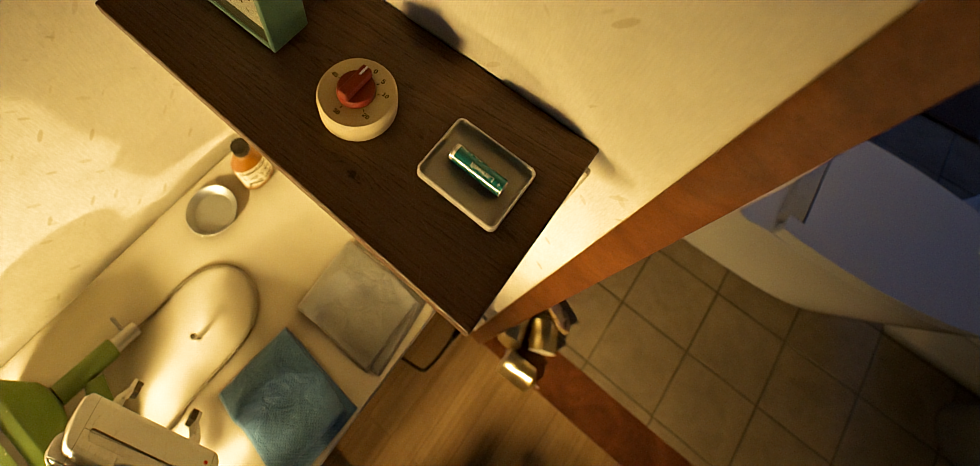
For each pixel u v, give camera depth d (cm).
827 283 132.6
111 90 75.3
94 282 94.9
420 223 42.1
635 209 48.1
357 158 44.7
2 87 61.8
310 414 85.0
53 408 77.2
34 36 61.2
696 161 38.1
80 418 69.9
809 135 29.2
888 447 143.1
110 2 52.3
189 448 74.6
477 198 42.8
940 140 185.0
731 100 32.2
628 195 47.3
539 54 41.8
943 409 145.8
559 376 151.1
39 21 60.6
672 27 31.4
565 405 147.8
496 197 42.9
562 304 160.1
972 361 141.2
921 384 150.1
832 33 25.3
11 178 70.4
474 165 42.5
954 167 180.4
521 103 47.1
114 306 93.0
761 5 26.7
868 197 131.4
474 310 39.1
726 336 155.9
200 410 85.7
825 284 133.6
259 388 84.8
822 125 28.2
